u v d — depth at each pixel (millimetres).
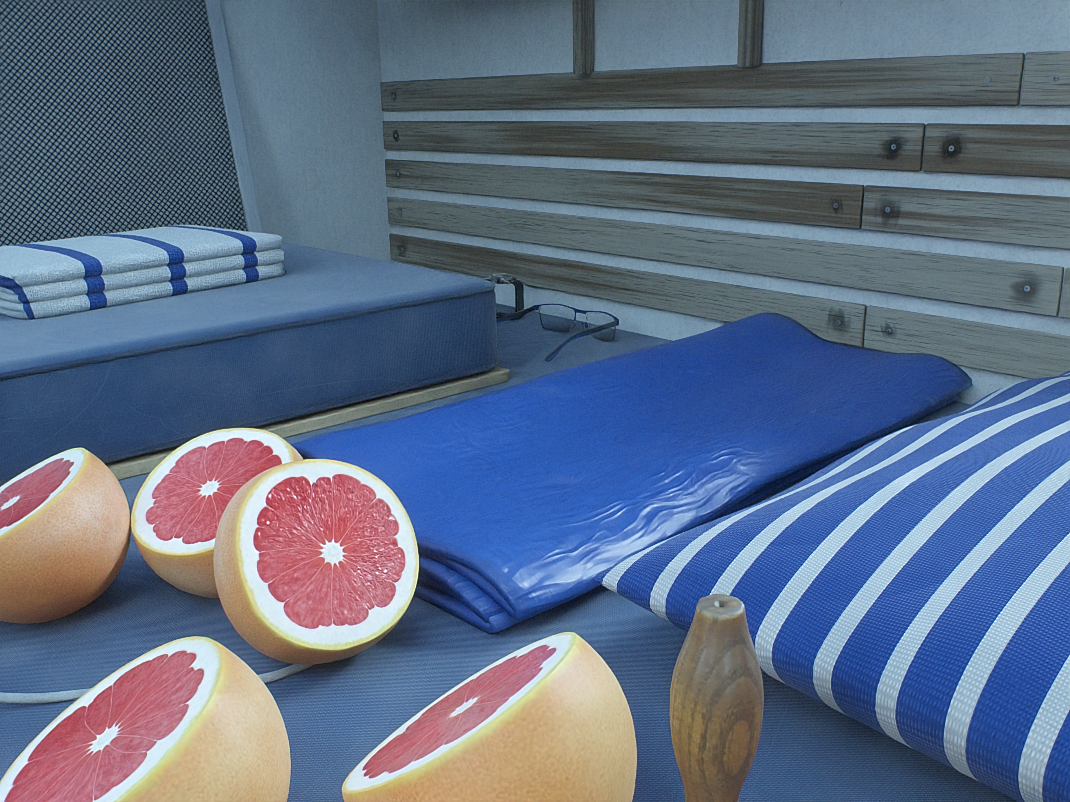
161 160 1409
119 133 1363
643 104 1204
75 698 500
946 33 918
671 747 457
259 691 360
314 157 1568
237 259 1022
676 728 270
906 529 460
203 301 947
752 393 891
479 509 642
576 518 622
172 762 317
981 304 941
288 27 1493
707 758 265
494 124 1420
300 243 1584
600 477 695
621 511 637
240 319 862
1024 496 461
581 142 1296
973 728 375
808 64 1025
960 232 941
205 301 946
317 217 1594
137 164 1333
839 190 1029
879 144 985
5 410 731
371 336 934
